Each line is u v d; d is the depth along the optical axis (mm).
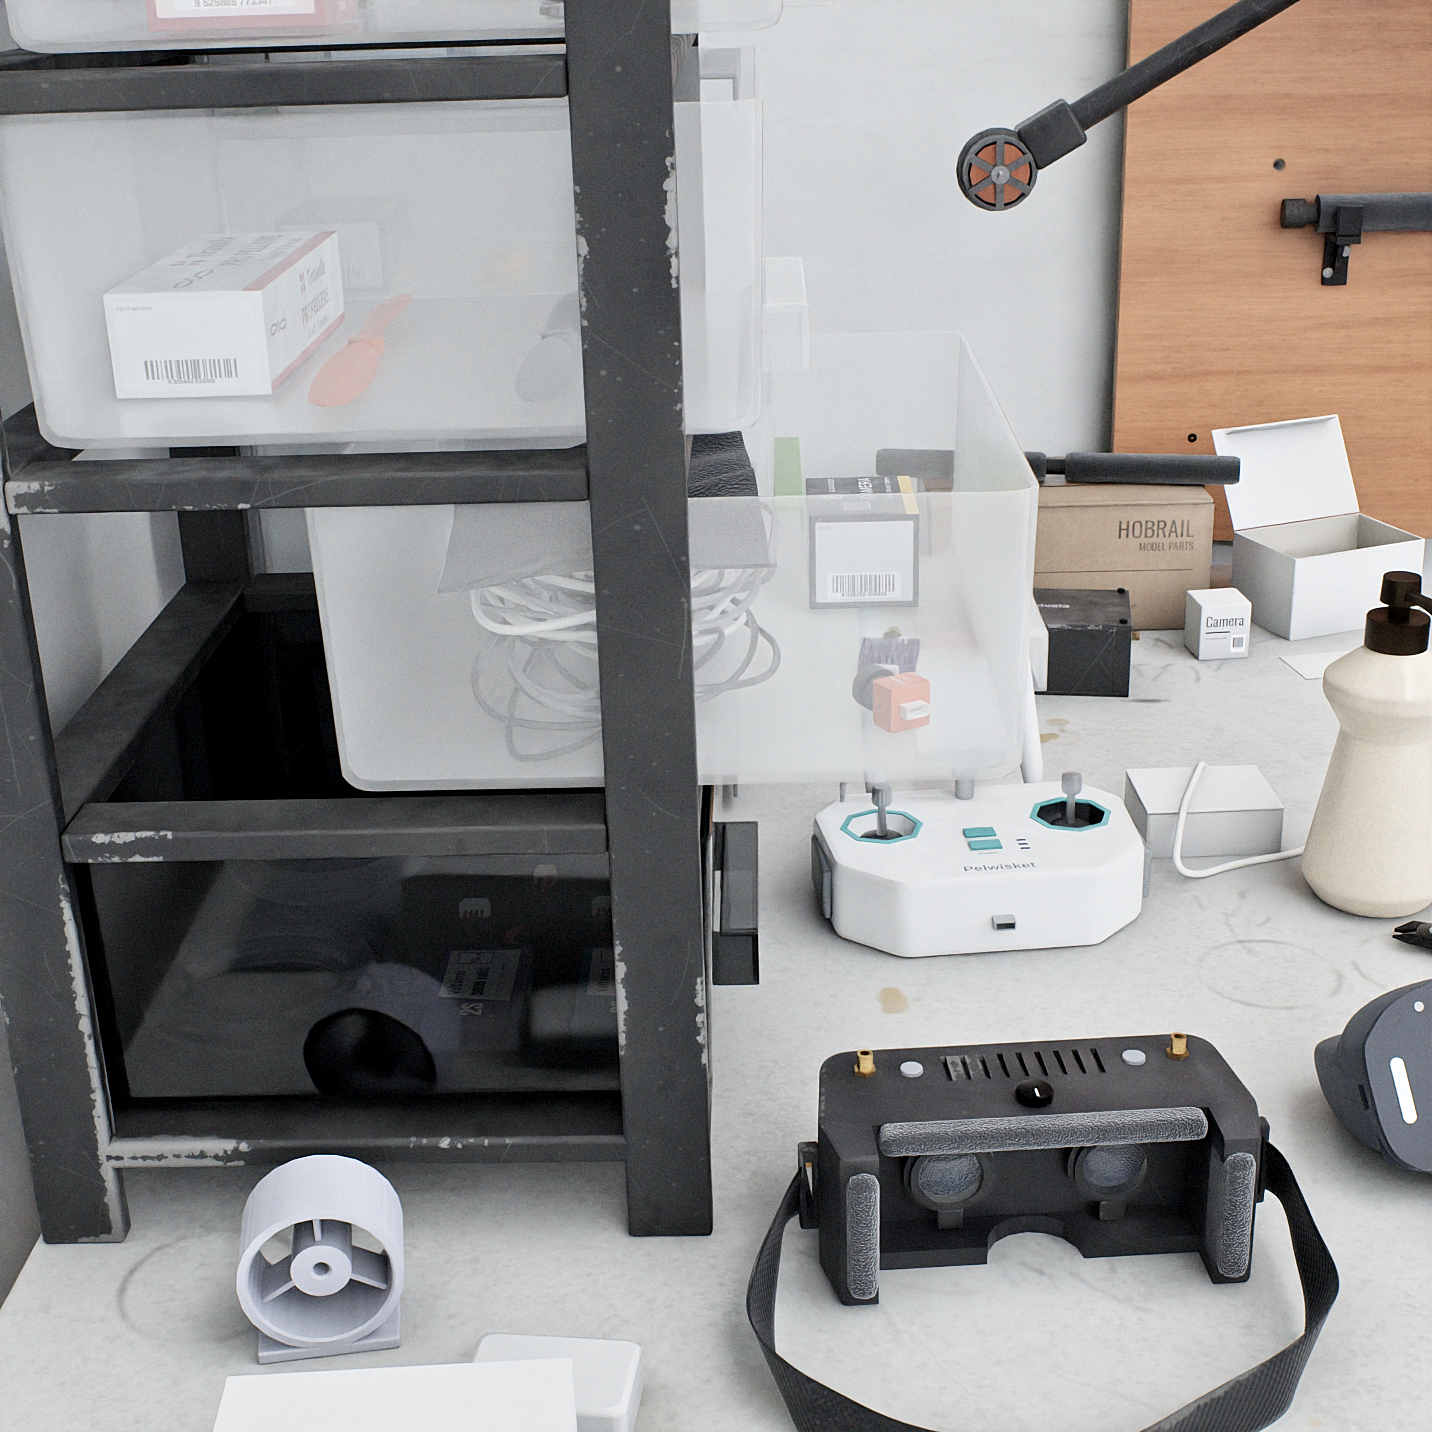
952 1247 789
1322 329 1566
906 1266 790
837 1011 976
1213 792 1132
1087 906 1018
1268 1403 699
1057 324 1615
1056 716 1319
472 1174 858
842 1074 800
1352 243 1506
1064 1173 802
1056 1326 756
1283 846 1130
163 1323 772
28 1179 960
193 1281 795
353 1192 744
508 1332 762
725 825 1177
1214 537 1631
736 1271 792
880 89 1556
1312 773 1222
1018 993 987
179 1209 840
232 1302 783
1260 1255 792
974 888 1009
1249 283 1556
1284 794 1195
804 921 1063
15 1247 944
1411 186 1524
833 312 1621
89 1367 749
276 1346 750
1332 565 1429
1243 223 1540
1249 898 1073
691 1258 800
